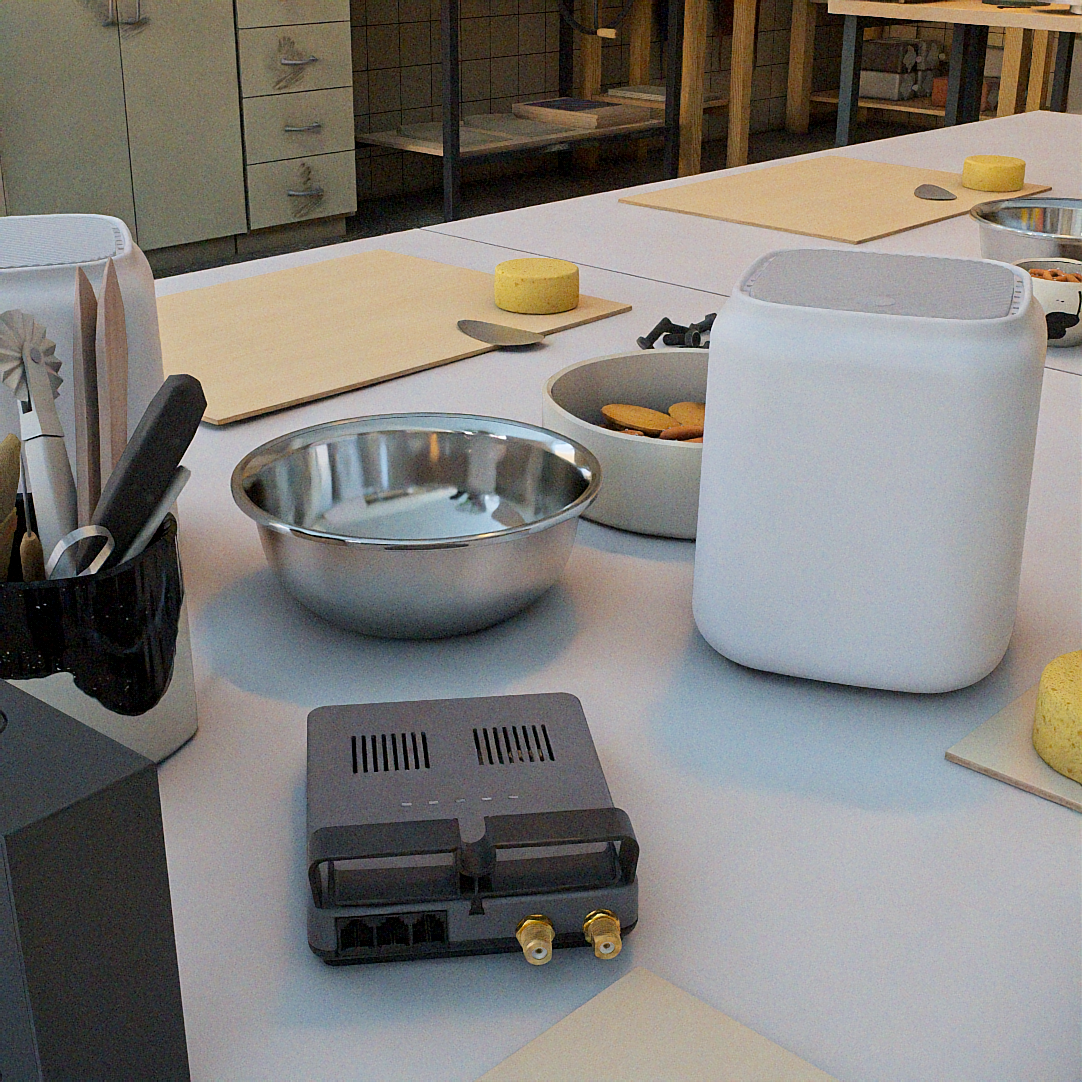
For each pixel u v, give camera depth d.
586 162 6.327
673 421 0.894
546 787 0.536
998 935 0.501
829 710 0.637
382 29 5.536
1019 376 0.587
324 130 4.914
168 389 0.560
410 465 0.790
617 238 1.468
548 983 0.478
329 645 0.688
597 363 0.909
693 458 0.776
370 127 5.620
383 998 0.471
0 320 0.601
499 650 0.685
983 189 1.689
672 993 0.468
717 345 0.620
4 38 4.076
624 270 1.348
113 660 0.561
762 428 0.611
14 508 0.577
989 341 0.583
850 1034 0.458
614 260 1.383
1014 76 6.486
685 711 0.636
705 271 1.347
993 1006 0.469
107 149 4.385
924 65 7.200
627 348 1.125
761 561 0.630
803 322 0.597
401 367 1.058
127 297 0.668
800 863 0.538
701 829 0.557
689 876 0.530
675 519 0.791
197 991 0.473
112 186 4.429
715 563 0.646
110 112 4.359
